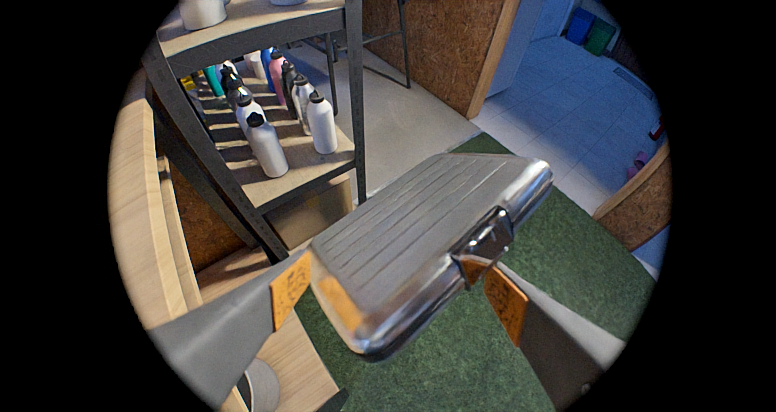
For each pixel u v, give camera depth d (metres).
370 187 1.364
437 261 0.076
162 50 0.296
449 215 0.092
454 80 1.710
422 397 0.814
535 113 1.905
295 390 0.684
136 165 0.244
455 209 0.093
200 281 0.852
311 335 0.918
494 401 0.803
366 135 1.615
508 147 1.632
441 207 0.098
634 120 2.043
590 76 2.484
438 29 1.598
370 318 0.067
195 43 0.330
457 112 1.830
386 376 0.845
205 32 0.356
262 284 0.062
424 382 0.841
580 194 1.429
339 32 1.522
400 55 2.032
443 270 0.074
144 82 0.352
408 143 1.594
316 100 0.635
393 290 0.072
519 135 1.718
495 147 1.612
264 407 0.526
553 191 1.420
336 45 1.294
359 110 0.644
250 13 0.406
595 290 1.072
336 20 0.445
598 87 2.342
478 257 0.080
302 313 0.961
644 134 1.924
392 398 0.808
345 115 1.726
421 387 0.833
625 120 2.014
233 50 0.371
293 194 0.710
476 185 0.102
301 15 0.402
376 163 1.473
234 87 0.664
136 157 0.251
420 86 2.013
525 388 0.832
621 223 1.192
